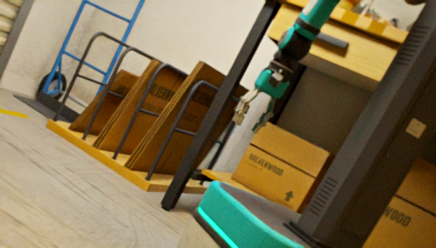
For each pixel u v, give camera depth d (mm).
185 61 2745
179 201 2230
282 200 2011
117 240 1425
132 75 2293
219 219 1310
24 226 1221
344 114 2336
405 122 1142
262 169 2058
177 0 2789
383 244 1810
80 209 1524
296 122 2440
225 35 2641
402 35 1553
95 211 1571
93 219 1494
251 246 1175
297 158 1990
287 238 1152
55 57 3005
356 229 1210
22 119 2301
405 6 2238
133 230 1570
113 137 2261
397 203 1795
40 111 2649
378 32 1586
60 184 1662
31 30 2765
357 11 1988
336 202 1187
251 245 1175
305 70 2433
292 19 1749
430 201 1744
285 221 1352
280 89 1269
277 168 2028
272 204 1529
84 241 1307
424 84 1123
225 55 2635
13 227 1187
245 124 2563
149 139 2111
